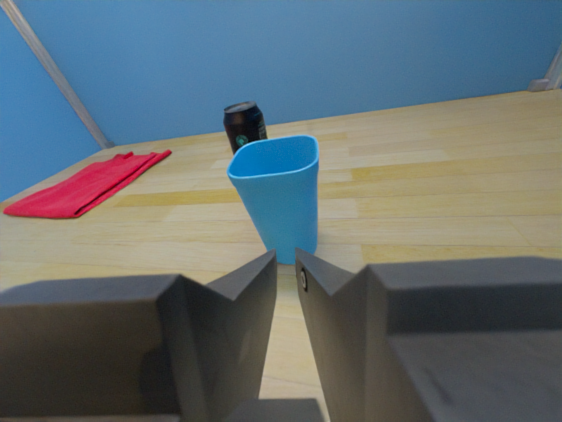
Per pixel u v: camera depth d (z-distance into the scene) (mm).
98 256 263
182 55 499
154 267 230
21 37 518
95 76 567
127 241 276
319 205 261
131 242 273
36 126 540
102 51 525
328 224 233
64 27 507
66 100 603
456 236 191
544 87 404
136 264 239
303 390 127
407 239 198
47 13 496
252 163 188
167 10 451
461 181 248
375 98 482
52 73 563
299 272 83
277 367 139
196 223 279
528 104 374
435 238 193
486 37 390
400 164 300
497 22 377
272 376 135
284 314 165
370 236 209
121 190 408
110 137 680
